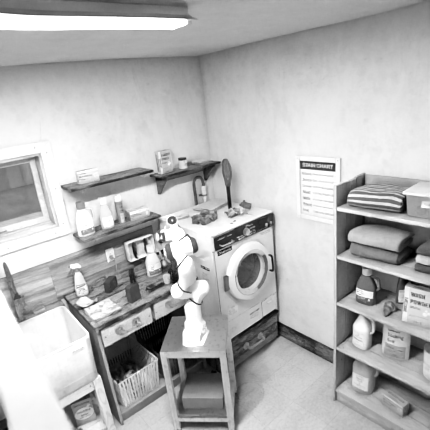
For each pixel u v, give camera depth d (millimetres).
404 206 1960
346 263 2374
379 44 2033
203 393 2558
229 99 3088
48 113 2500
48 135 2526
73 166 2678
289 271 3125
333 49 2256
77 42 1839
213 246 2638
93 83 2663
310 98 2487
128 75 2827
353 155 2364
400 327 2067
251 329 3117
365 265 2134
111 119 2802
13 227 2579
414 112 1998
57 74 2489
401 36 1933
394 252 2072
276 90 2686
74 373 2285
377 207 2014
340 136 2396
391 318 2154
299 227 2894
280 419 2563
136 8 1260
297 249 2979
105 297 2704
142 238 3075
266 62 2683
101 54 2381
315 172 2617
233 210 2958
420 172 2068
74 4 1125
